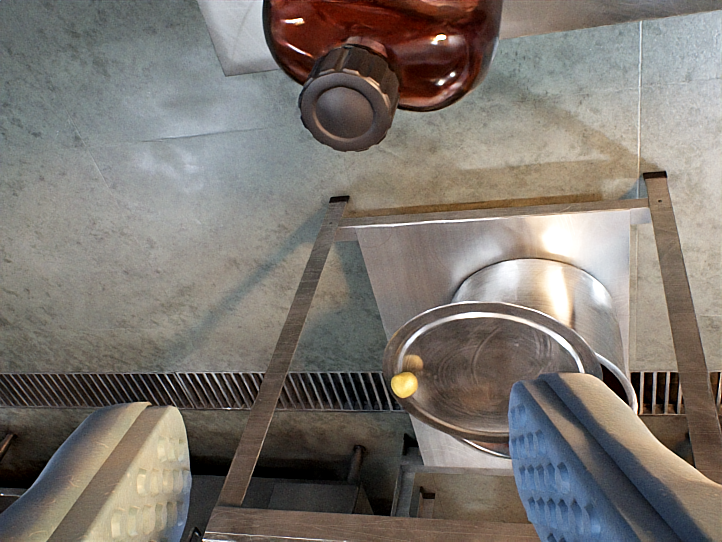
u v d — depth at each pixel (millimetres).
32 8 1451
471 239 1485
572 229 1420
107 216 1802
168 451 84
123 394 2347
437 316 1289
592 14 409
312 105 237
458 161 1501
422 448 2011
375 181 1575
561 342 1275
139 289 1965
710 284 1589
